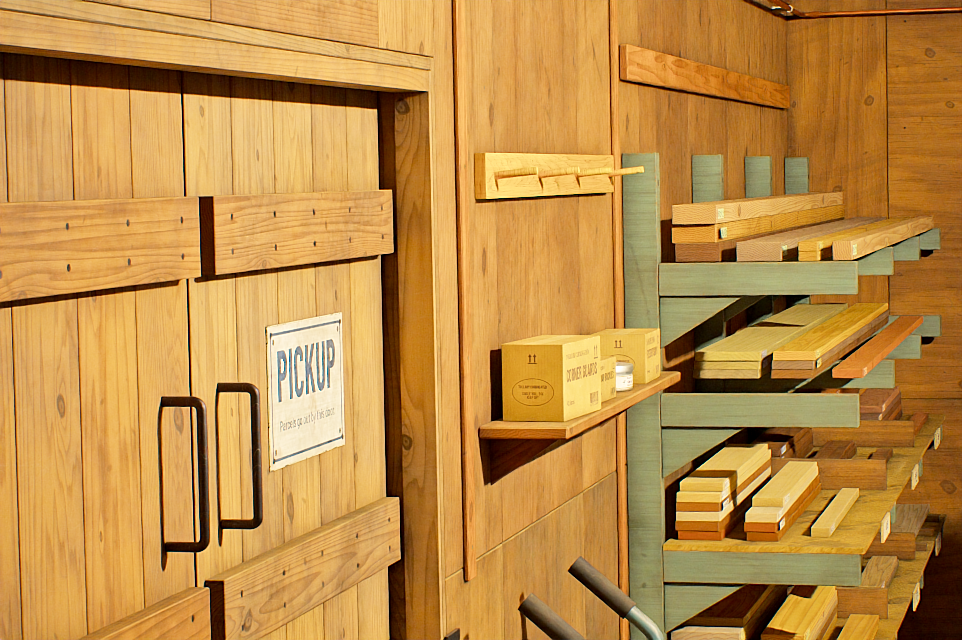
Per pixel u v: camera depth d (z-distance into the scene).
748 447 5.365
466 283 3.500
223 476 2.767
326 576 3.055
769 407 4.650
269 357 2.916
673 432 4.711
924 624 7.227
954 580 7.195
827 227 5.823
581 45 4.335
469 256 3.518
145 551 2.539
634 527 4.733
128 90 2.500
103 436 2.433
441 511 3.395
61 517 2.334
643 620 3.775
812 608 5.106
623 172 4.459
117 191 2.471
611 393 3.993
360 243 3.203
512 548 3.805
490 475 3.670
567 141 4.216
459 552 3.489
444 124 3.420
